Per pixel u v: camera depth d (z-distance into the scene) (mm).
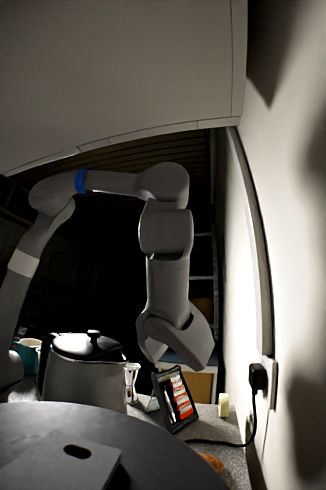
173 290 221
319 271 125
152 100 217
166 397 261
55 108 222
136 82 192
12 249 2371
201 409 276
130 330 3956
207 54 153
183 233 211
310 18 70
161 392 262
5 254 2233
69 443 52
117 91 204
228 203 727
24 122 239
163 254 244
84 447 52
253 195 331
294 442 78
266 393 172
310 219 143
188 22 123
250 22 166
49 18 110
